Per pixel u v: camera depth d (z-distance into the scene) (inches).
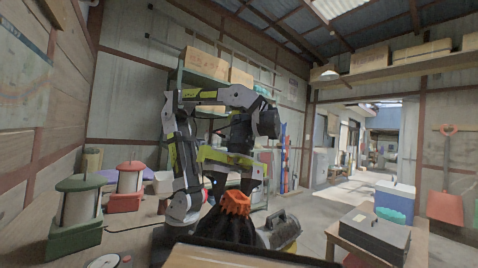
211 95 15.27
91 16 53.42
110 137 59.62
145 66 65.97
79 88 40.34
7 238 15.62
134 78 63.71
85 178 15.38
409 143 97.89
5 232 16.36
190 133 19.39
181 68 57.42
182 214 15.80
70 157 40.49
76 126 42.12
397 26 97.12
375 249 37.07
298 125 142.96
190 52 60.24
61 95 29.13
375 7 83.58
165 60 70.76
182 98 17.22
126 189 22.50
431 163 86.66
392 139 488.41
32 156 21.45
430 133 88.04
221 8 85.42
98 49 56.56
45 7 19.03
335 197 124.52
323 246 64.61
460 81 83.94
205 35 79.56
